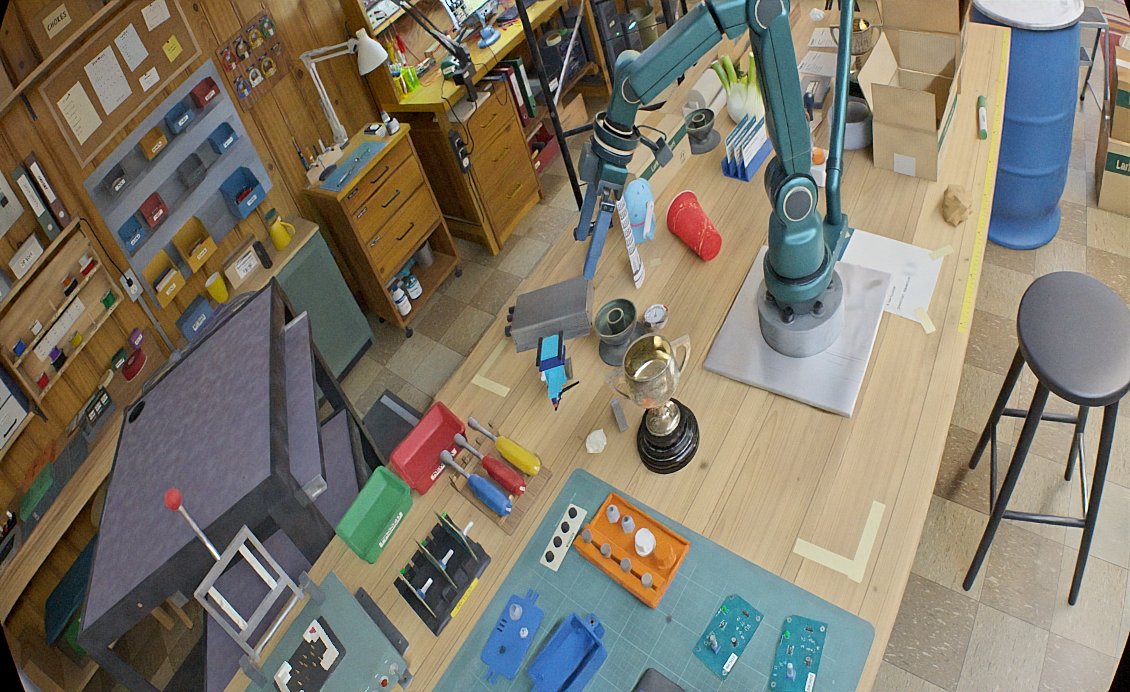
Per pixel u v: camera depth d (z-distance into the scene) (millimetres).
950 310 857
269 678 821
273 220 2714
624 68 759
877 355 868
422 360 2899
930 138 1003
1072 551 1269
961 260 906
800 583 706
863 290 941
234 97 2644
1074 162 2088
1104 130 1827
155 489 1081
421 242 2991
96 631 879
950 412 756
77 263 2168
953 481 1573
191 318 2518
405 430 2618
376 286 2909
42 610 2170
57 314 2055
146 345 2326
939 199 1012
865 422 806
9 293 1822
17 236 1940
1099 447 991
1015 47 1599
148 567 931
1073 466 1339
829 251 880
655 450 885
